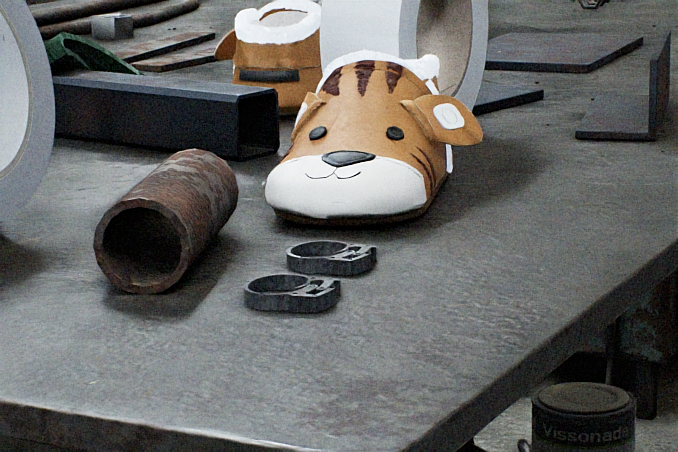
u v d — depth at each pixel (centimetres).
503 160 79.7
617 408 174.4
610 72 107.1
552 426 174.6
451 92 84.0
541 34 122.2
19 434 47.4
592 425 173.0
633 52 116.2
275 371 49.4
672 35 125.1
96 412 46.2
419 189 66.8
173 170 61.6
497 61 109.0
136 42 127.0
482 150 82.3
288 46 91.3
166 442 45.1
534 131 87.1
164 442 45.1
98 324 54.4
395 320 54.3
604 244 63.5
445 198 71.9
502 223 67.2
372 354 50.8
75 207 71.5
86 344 52.3
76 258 62.9
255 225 67.6
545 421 175.2
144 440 45.4
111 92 84.5
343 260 59.7
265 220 68.5
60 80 86.8
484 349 51.1
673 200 70.7
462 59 85.4
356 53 72.4
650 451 263.8
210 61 115.1
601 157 80.0
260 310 55.7
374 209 65.6
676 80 103.3
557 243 63.8
